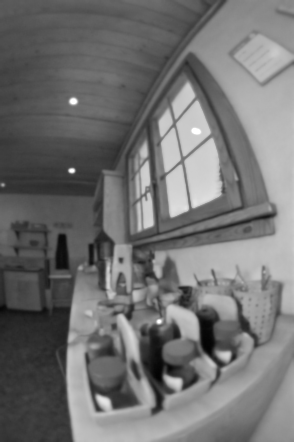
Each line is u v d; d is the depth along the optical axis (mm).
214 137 544
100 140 1791
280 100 276
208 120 563
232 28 264
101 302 546
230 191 492
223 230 529
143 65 868
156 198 1013
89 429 56
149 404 102
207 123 571
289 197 323
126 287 421
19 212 2869
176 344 172
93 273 1919
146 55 770
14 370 629
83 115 1353
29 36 317
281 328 232
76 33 463
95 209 2986
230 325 195
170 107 879
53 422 243
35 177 2421
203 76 547
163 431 60
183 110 754
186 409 100
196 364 172
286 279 313
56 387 639
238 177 481
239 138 442
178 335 227
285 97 253
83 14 302
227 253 536
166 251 948
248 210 381
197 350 178
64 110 1232
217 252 582
